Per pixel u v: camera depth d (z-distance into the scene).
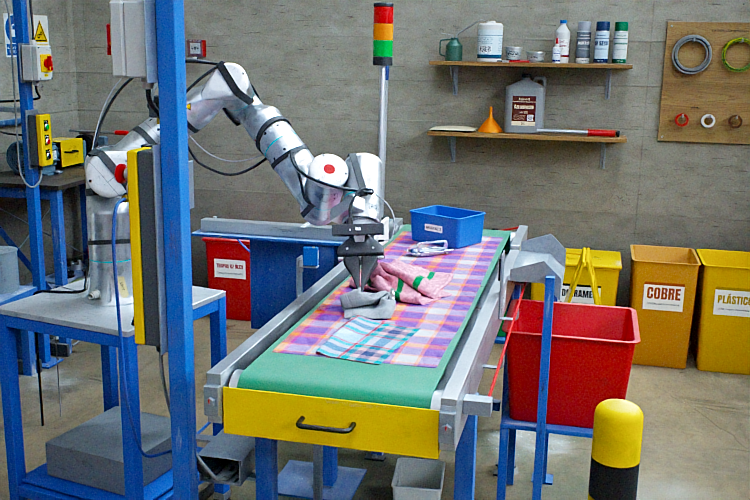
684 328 4.093
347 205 2.199
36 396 3.701
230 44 4.802
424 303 2.234
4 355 2.442
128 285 2.475
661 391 3.864
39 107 4.746
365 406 1.660
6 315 2.414
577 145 4.483
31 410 3.560
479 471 3.107
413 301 2.228
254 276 2.961
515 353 2.580
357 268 2.172
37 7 4.670
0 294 3.760
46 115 3.822
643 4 4.271
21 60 3.730
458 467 1.921
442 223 2.871
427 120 4.636
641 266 4.073
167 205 1.798
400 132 4.683
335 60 4.684
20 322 2.394
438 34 4.530
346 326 2.009
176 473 1.929
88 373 3.967
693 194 4.401
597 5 4.321
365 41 4.625
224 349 2.652
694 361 4.245
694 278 4.030
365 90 4.680
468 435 1.899
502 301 2.383
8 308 2.416
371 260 2.176
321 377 1.738
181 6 1.736
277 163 2.373
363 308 2.155
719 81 4.246
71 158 4.513
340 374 1.756
